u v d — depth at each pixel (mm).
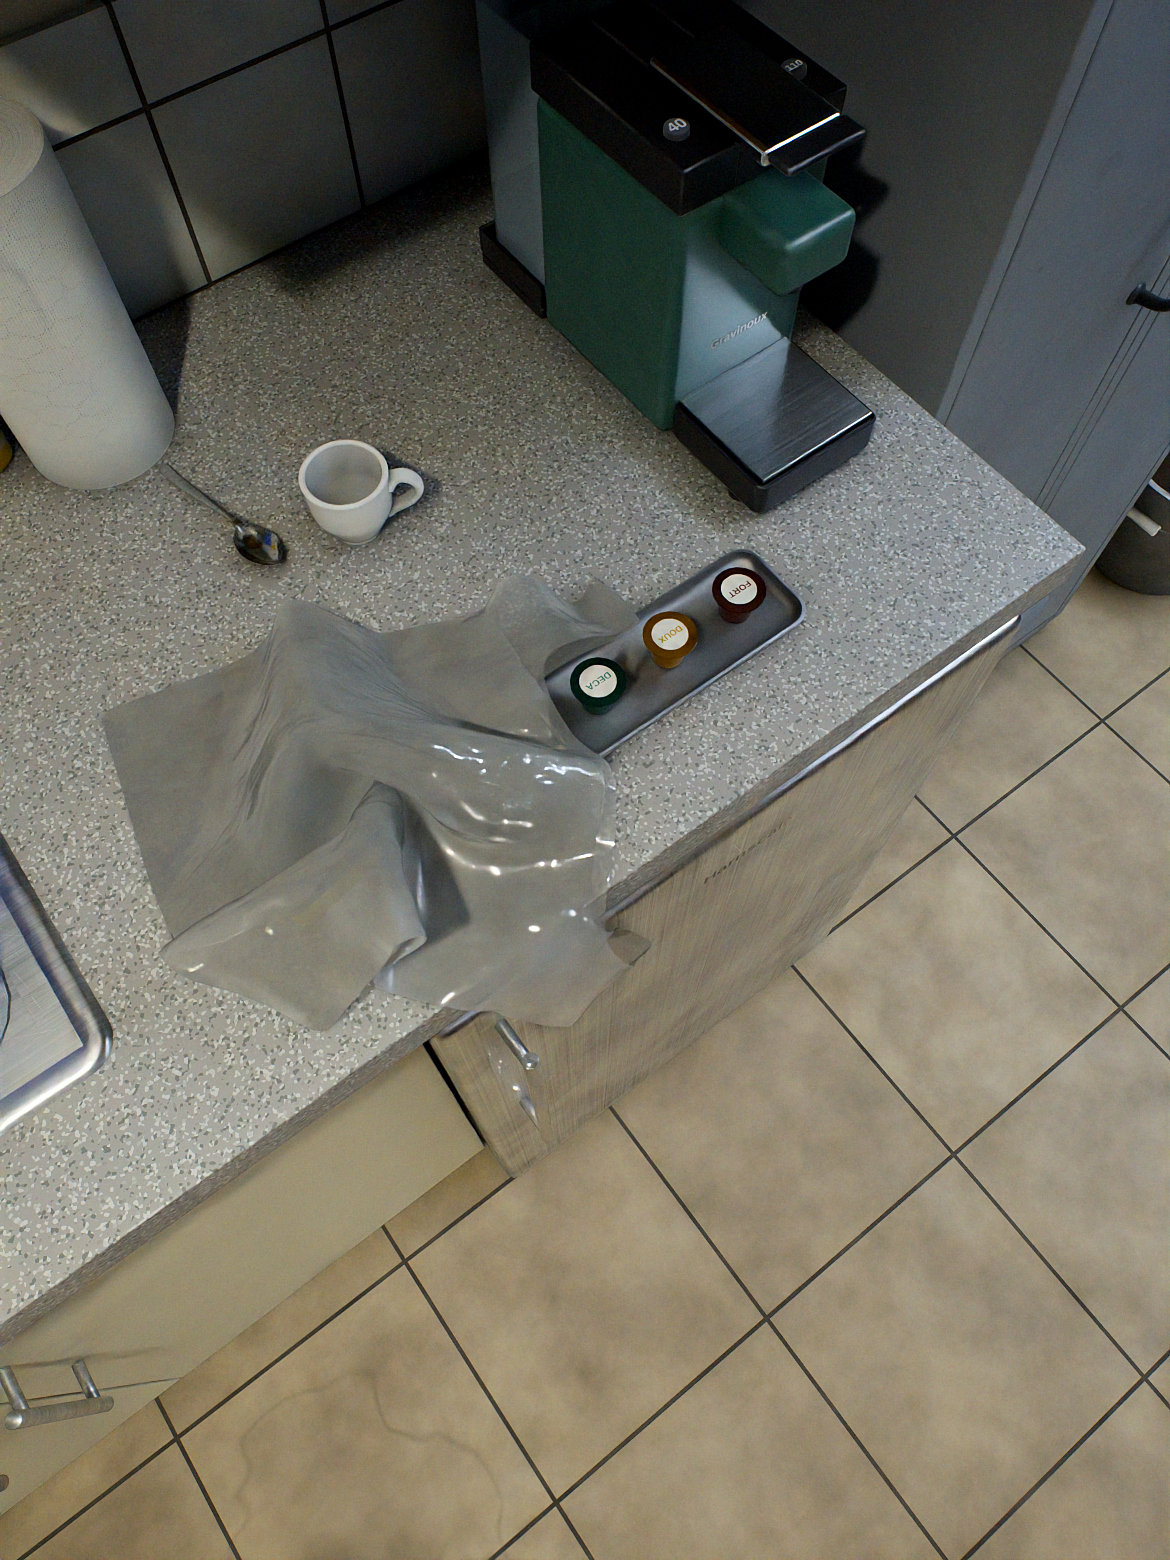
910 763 1002
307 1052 656
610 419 865
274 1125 639
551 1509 1328
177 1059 655
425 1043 1026
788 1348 1400
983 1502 1329
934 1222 1463
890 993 1594
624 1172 1492
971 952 1619
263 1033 661
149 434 829
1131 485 1480
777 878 1017
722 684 762
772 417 812
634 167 685
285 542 816
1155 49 708
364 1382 1387
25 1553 1313
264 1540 1317
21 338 711
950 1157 1498
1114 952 1618
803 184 689
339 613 789
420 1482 1341
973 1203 1473
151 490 837
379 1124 951
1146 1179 1484
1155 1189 1479
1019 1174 1488
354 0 829
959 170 768
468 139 981
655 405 826
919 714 875
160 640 780
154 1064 654
